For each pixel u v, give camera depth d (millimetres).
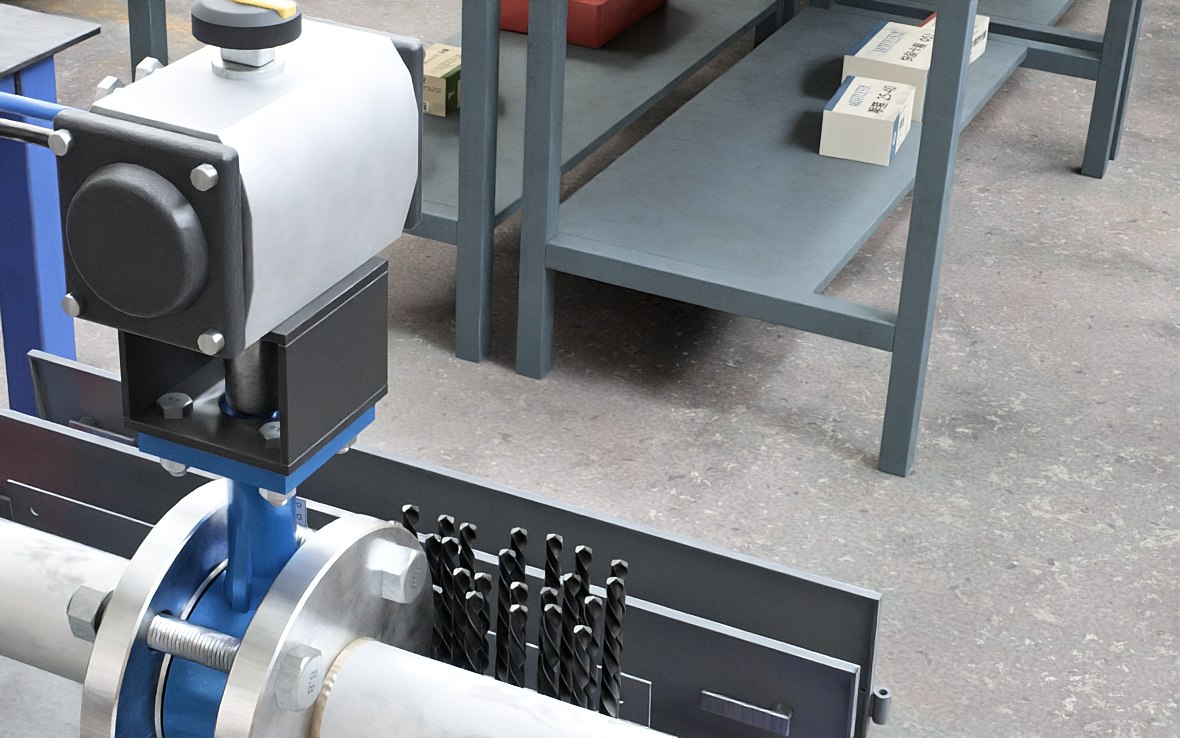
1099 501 2804
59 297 1991
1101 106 3753
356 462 1541
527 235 2929
